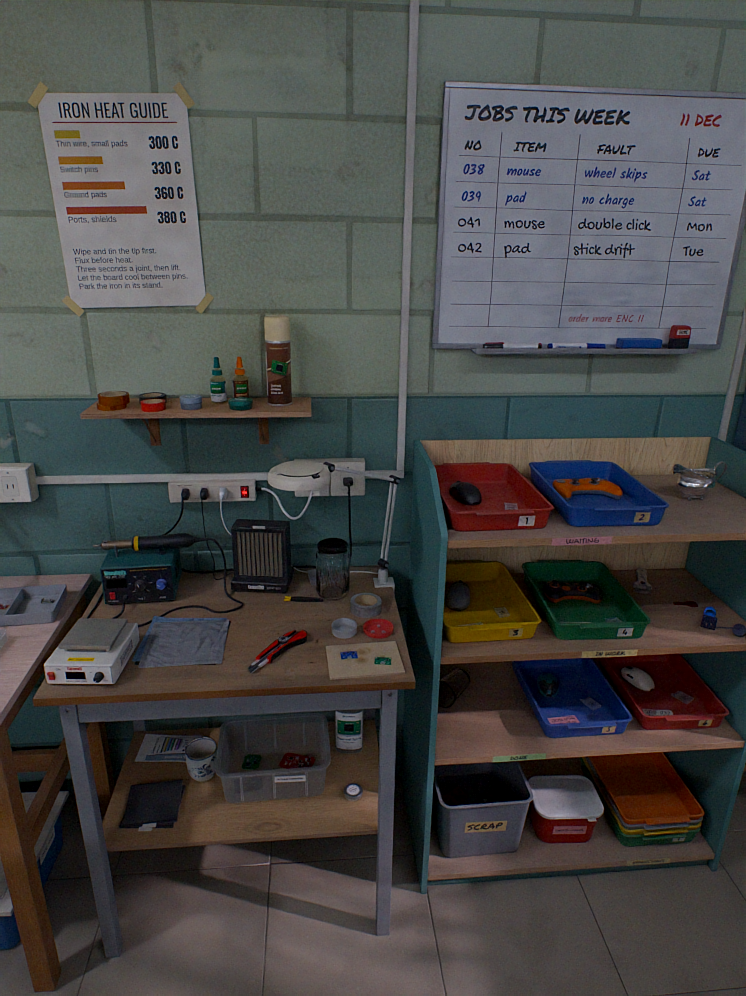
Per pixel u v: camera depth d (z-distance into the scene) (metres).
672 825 1.717
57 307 1.480
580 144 1.450
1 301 1.463
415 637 1.695
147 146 1.382
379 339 1.570
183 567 1.730
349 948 1.552
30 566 1.690
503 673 1.848
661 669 1.873
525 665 1.872
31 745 1.882
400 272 1.520
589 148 1.455
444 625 1.500
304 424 1.626
